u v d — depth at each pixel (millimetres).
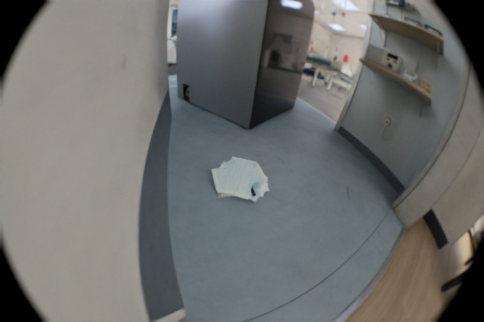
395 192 533
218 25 522
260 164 590
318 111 1256
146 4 143
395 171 549
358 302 187
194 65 779
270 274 291
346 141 874
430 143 292
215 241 347
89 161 84
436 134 243
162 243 245
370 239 346
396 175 542
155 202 276
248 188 452
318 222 410
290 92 934
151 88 326
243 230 380
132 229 145
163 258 218
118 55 118
